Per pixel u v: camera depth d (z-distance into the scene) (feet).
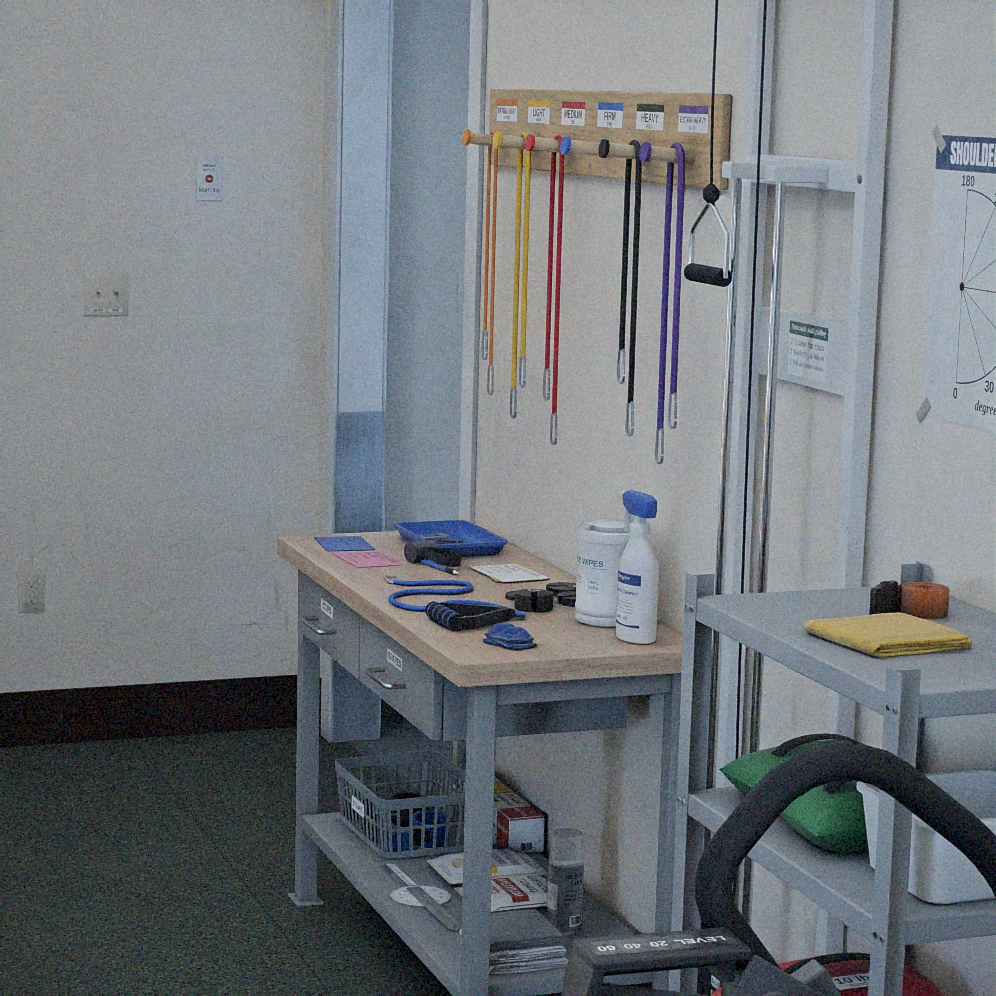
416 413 21.313
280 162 20.489
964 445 10.870
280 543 16.424
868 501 11.732
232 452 20.783
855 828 10.001
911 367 11.294
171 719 20.986
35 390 20.092
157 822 18.553
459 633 13.682
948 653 9.784
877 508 11.650
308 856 16.757
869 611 10.306
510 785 16.716
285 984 15.277
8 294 19.877
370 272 20.323
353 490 20.601
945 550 11.060
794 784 6.300
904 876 9.226
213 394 20.635
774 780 6.304
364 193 20.185
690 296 13.608
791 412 12.476
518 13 16.039
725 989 6.339
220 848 17.962
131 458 20.480
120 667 20.764
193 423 20.617
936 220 11.022
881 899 9.206
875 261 11.452
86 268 20.066
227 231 20.431
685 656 10.849
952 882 9.429
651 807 14.391
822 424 12.157
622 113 14.261
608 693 13.421
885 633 9.820
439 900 14.967
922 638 9.777
